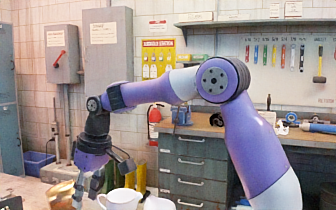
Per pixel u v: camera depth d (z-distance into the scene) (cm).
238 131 32.7
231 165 209.9
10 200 52.7
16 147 284.4
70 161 280.3
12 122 277.9
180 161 189.3
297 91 217.7
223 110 34.3
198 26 226.2
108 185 265.0
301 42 210.9
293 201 30.9
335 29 201.8
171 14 245.6
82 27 261.2
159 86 39.1
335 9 199.5
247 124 32.5
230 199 218.5
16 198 53.5
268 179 31.2
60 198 73.1
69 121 298.6
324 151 159.5
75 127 304.2
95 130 48.3
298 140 159.6
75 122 303.1
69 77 275.3
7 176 102.6
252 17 222.1
